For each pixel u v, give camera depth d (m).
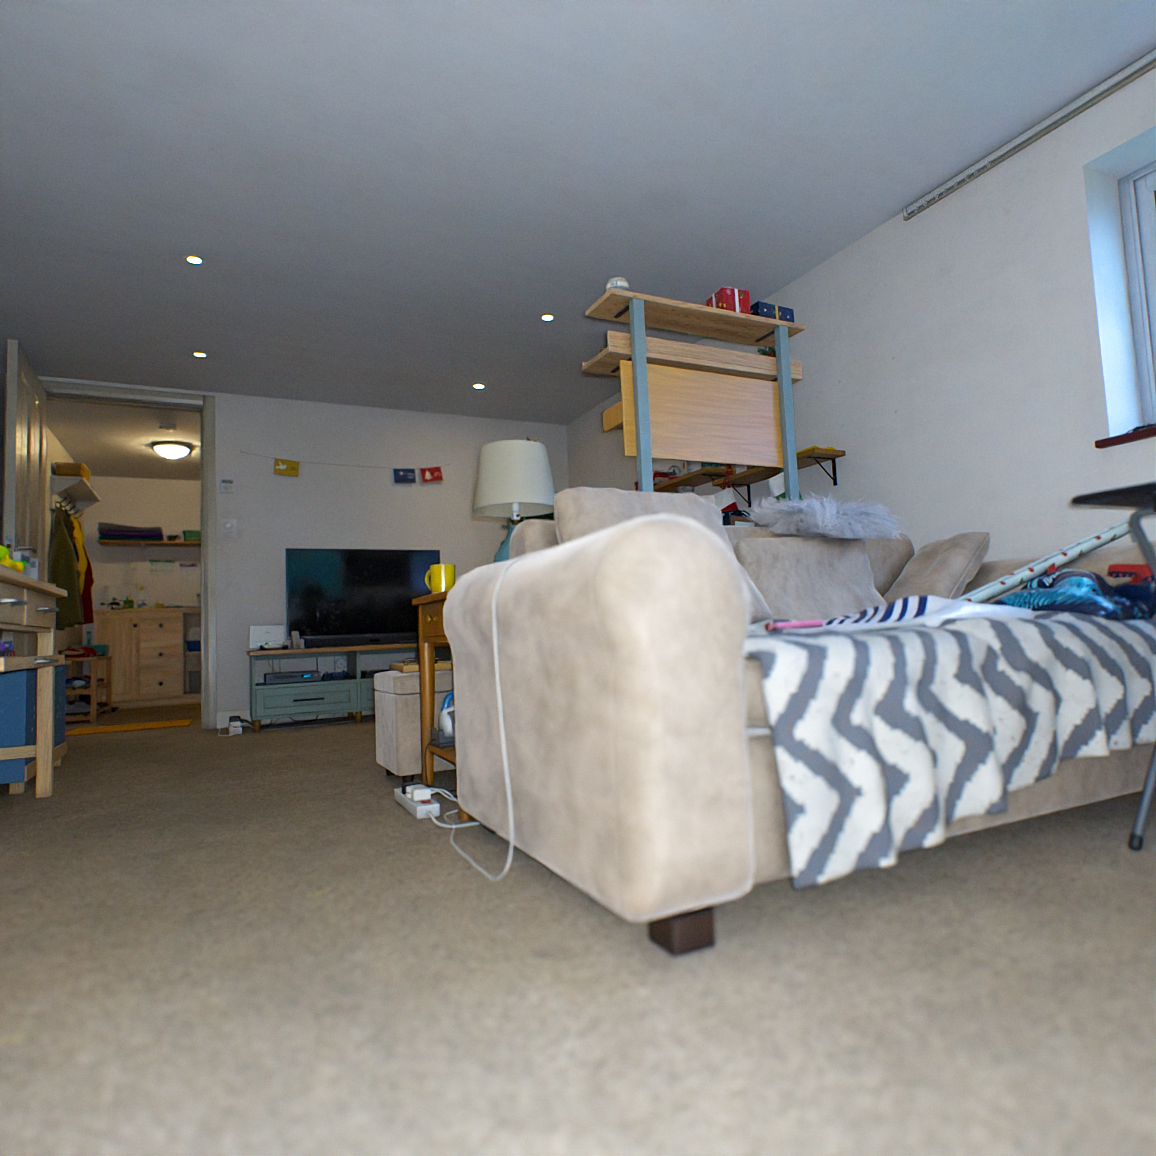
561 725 1.286
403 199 2.684
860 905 1.265
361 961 1.130
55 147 2.328
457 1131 0.732
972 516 2.647
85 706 5.241
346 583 4.669
